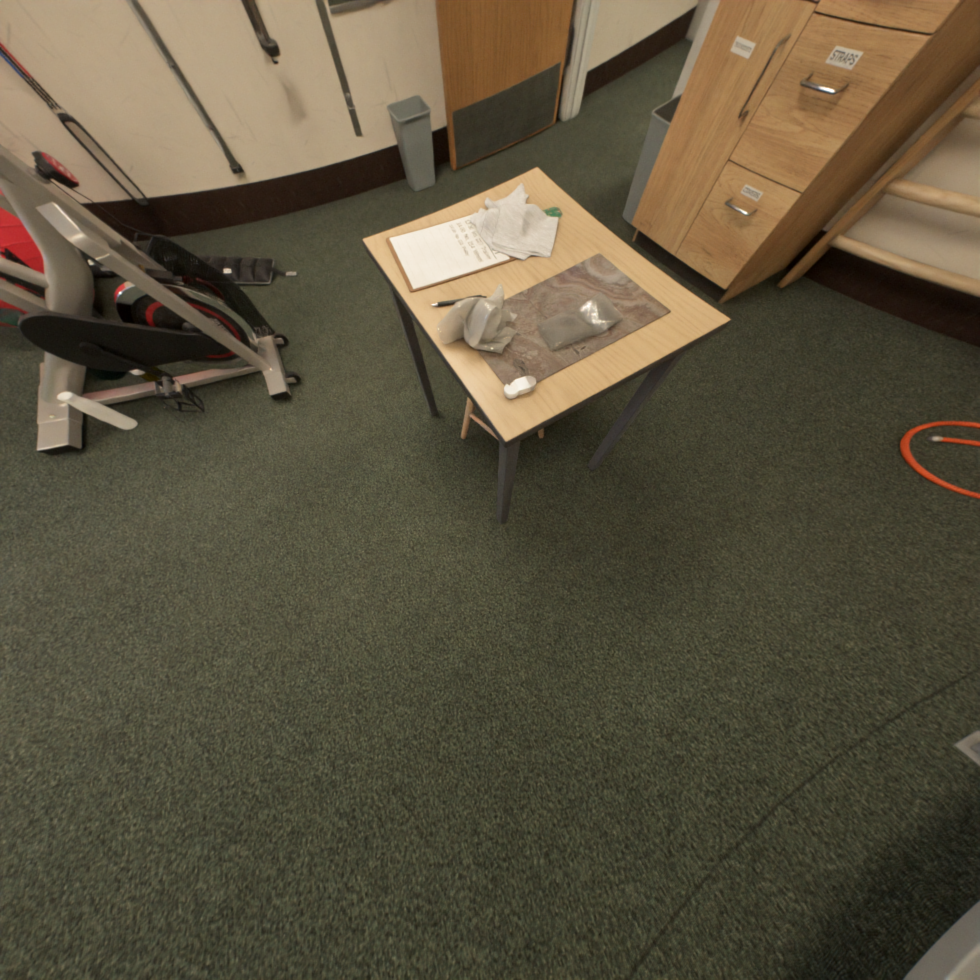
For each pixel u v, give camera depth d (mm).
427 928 916
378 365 1730
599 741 1031
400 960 904
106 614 1247
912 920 938
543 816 974
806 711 1068
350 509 1377
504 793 992
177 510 1403
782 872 949
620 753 1021
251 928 939
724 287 1707
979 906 824
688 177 1667
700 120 1573
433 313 777
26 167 1089
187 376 1632
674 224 1782
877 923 932
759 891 937
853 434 1453
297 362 1748
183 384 1502
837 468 1391
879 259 1593
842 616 1171
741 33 1422
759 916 924
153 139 1920
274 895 953
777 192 1454
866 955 916
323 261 2095
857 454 1414
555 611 1180
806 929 922
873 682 1102
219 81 1886
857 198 1653
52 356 1408
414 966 900
